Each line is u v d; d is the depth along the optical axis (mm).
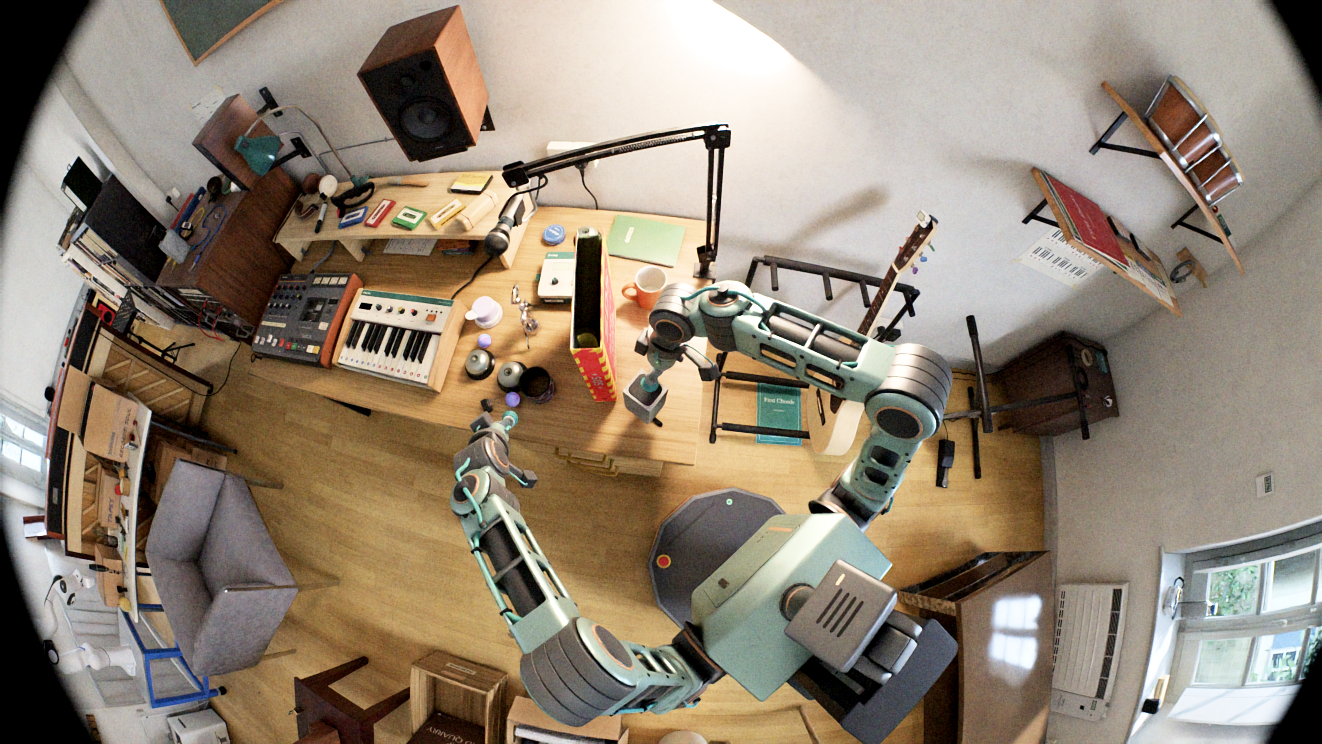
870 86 662
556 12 573
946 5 428
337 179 981
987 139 683
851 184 946
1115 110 420
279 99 601
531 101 793
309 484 1388
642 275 978
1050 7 314
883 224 1061
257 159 516
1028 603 1020
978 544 1529
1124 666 658
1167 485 801
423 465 1508
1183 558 688
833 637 278
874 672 275
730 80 719
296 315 868
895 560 1499
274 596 822
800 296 1507
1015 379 1641
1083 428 1016
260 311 894
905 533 1546
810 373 1799
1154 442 930
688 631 569
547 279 980
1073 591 1144
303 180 864
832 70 649
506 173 628
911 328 1601
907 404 380
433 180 952
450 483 1494
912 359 400
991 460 1696
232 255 715
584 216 1123
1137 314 1039
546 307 1004
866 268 1276
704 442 1650
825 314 1606
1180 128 244
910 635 287
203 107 465
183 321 1476
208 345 1556
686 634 578
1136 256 658
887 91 661
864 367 420
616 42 647
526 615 331
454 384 909
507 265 1026
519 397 894
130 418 613
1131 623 744
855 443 1690
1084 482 1351
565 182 1064
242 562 808
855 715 356
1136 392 1084
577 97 786
